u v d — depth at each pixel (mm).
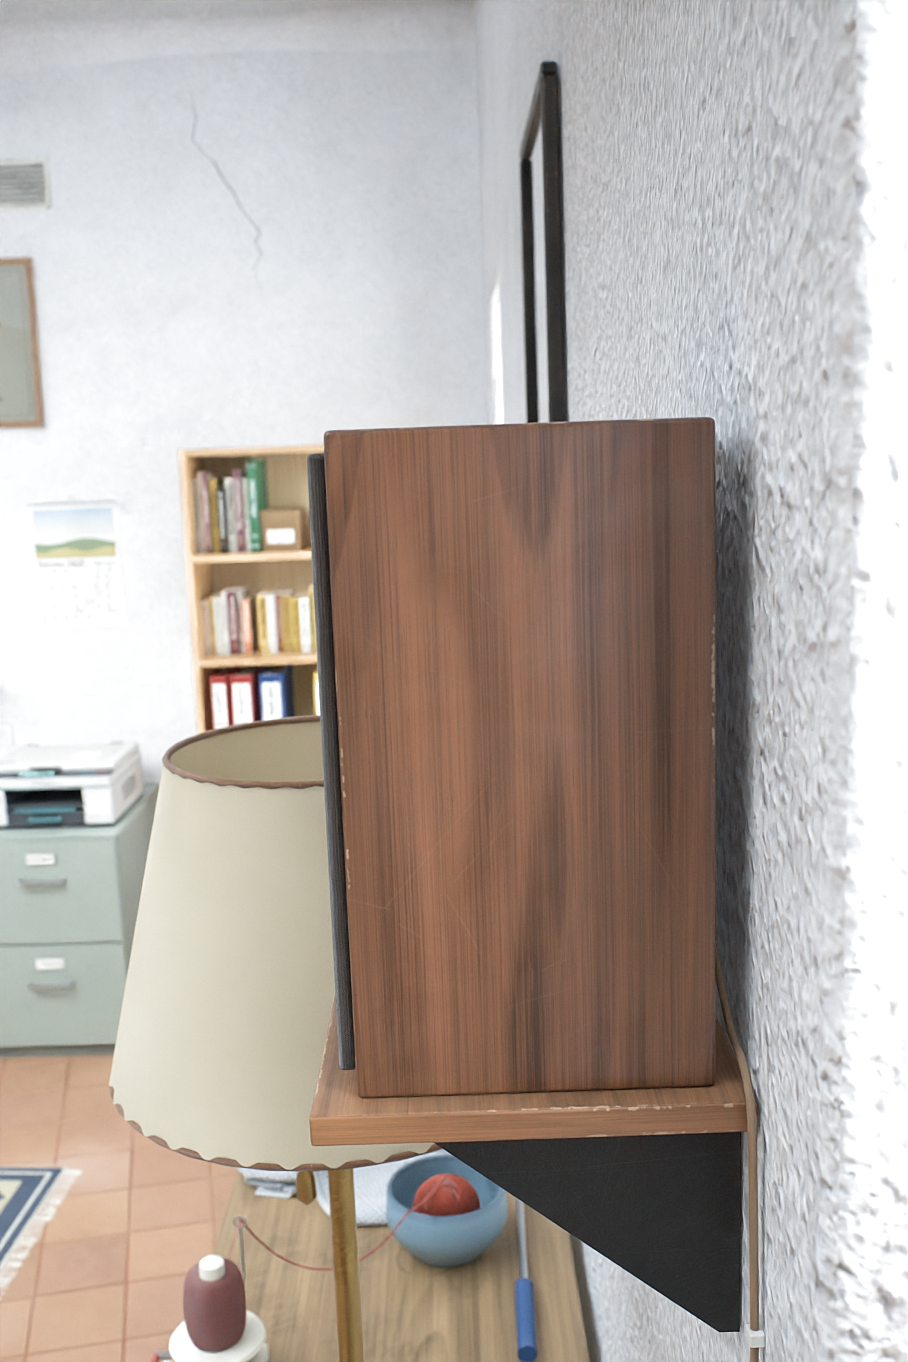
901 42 430
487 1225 1580
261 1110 916
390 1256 1630
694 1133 659
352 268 4246
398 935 619
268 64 4139
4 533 4391
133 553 4402
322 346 4287
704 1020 626
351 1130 620
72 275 4249
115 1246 3056
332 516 586
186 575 4095
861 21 432
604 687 599
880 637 464
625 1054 629
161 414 4324
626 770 606
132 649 4457
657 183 817
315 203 4211
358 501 585
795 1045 549
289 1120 911
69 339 4283
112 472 4356
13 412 4313
